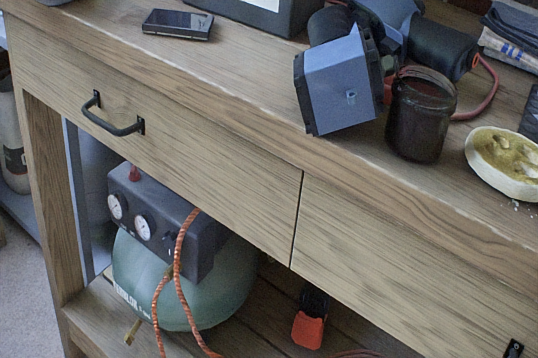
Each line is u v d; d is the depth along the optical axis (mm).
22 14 683
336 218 488
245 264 1074
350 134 449
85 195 1350
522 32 633
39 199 974
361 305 509
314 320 1086
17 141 1518
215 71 519
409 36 555
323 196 488
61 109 748
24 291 1412
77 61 671
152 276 996
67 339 1190
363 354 1119
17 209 1556
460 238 387
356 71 399
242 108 484
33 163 931
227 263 1041
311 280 542
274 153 480
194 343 1107
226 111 499
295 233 531
